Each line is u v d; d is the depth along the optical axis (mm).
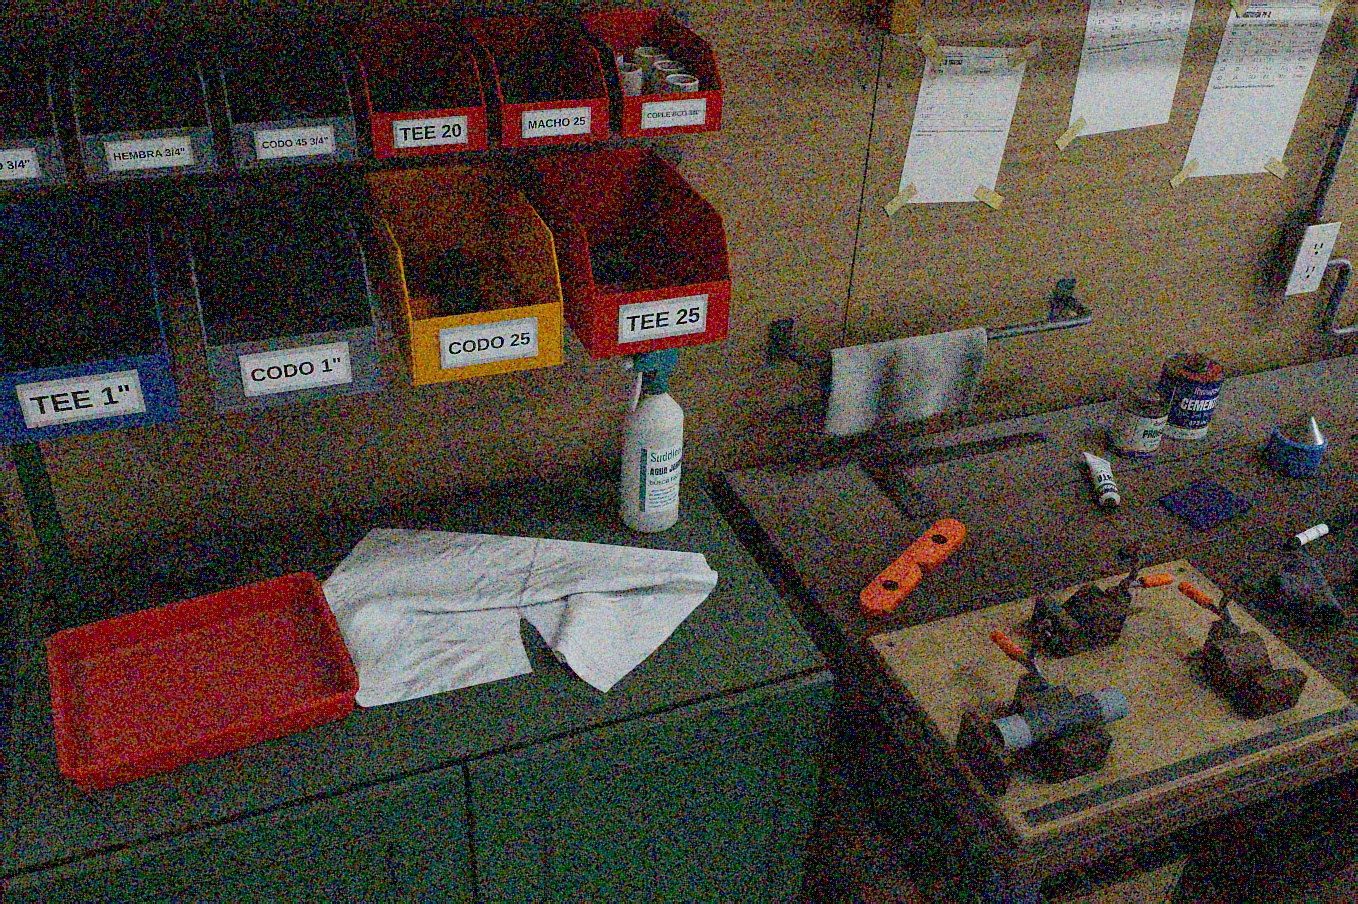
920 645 1356
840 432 1604
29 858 1033
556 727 1194
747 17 1343
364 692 1218
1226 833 1869
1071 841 1155
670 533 1474
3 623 1570
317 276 1291
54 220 1160
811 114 1438
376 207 1181
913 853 1738
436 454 1487
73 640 1221
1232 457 1766
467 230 1328
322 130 1053
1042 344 1788
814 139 1457
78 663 1229
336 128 1058
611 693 1237
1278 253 1870
